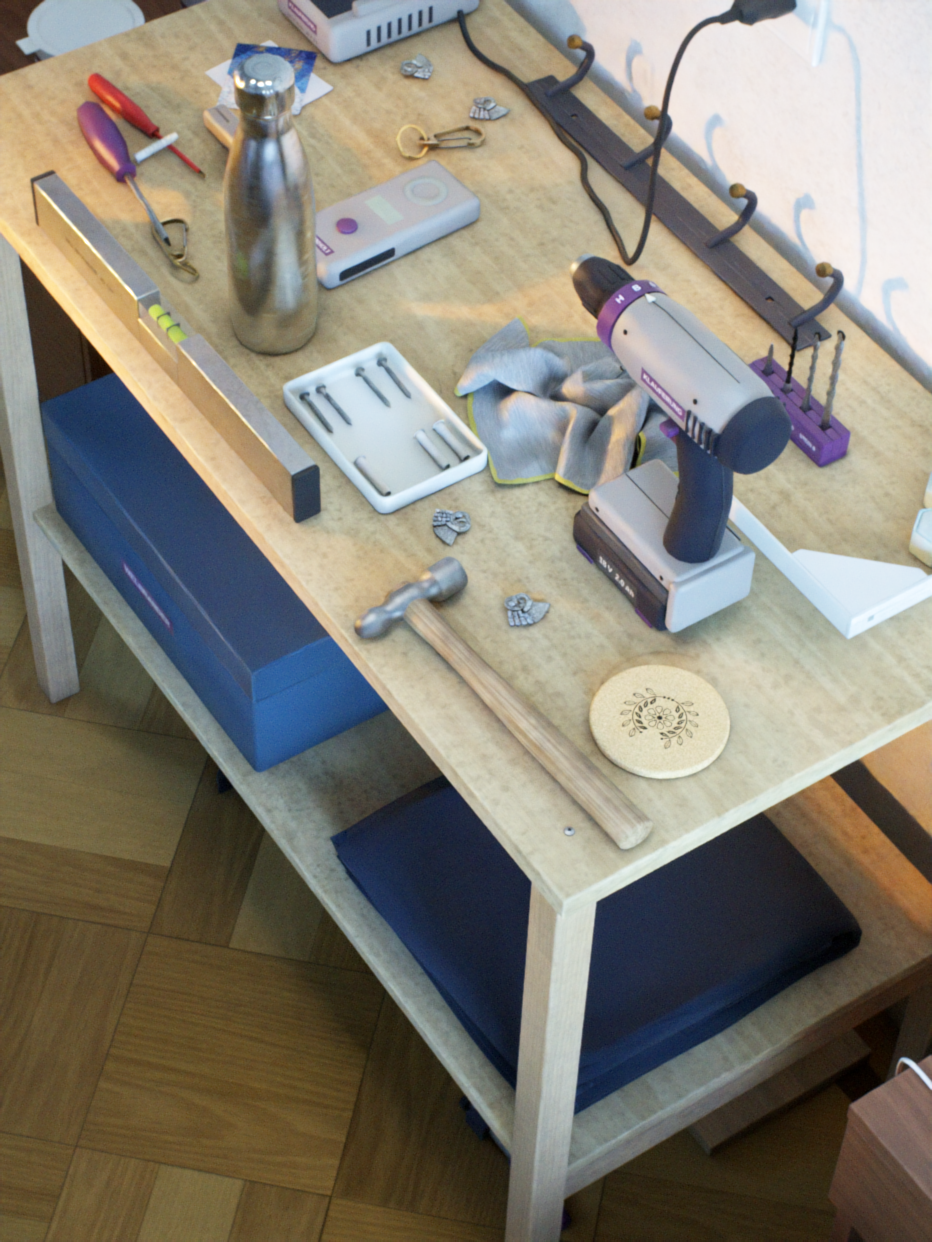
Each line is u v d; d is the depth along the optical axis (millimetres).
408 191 2206
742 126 2220
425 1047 2604
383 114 2313
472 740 1864
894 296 2135
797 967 2303
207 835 2765
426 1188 2504
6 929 2682
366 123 2304
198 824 2774
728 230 2205
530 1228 2209
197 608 2375
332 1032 2613
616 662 1914
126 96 2296
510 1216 2239
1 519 3048
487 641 1924
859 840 2404
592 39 2369
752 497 2024
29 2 2700
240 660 2331
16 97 2316
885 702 1896
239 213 2005
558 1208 2213
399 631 1928
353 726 2471
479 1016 2213
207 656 2411
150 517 2437
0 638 2932
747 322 2151
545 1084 2031
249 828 2772
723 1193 2508
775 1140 2547
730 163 2260
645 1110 2217
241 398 2009
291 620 2360
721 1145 2530
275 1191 2498
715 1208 2498
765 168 2217
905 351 2154
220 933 2686
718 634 1934
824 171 2145
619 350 1815
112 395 2539
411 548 1981
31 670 2903
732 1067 2246
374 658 1911
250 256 2032
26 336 2476
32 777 2808
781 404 1757
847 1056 2589
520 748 1861
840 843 2401
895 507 2021
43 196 2161
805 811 2423
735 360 1770
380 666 1906
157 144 2257
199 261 2183
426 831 2353
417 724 1874
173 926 2690
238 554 2410
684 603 1890
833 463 2050
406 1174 2513
